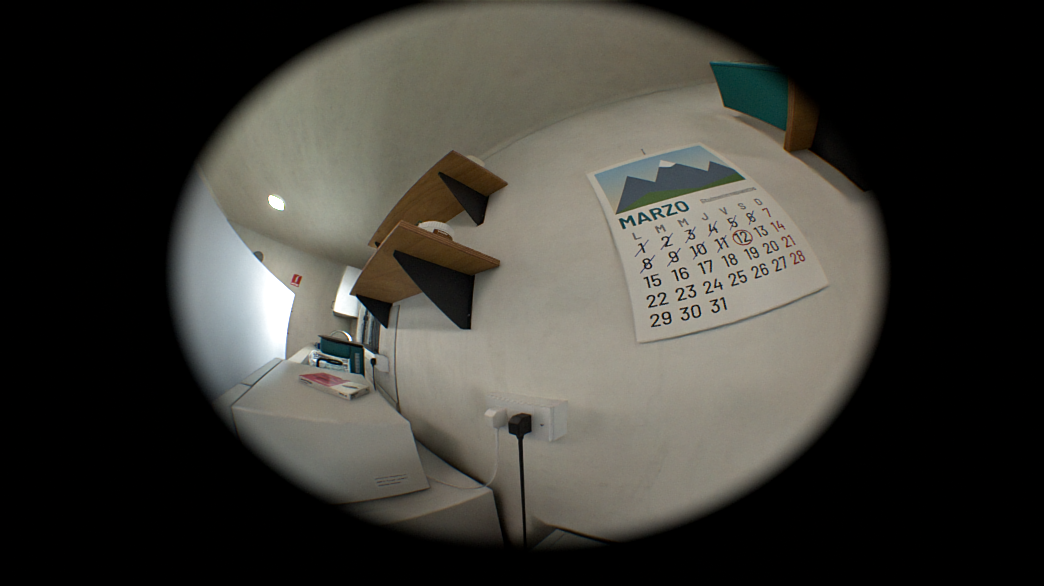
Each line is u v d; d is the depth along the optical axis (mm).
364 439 104
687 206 223
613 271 274
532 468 158
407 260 355
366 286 573
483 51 211
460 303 420
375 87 270
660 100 322
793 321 77
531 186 492
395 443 135
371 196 1091
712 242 186
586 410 197
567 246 342
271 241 1163
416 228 296
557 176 446
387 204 1214
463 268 433
